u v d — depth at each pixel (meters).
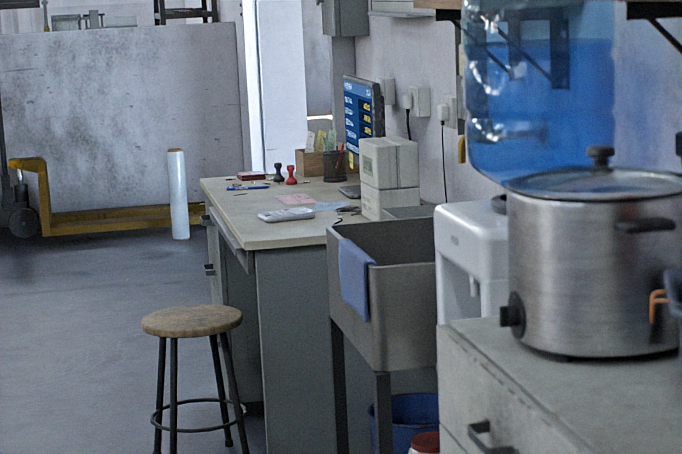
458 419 1.973
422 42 3.724
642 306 1.769
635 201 1.742
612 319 1.768
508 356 1.853
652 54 2.236
